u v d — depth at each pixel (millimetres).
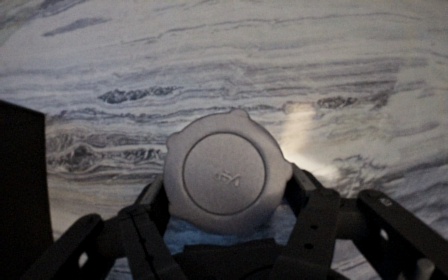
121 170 168
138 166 167
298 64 167
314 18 170
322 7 171
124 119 173
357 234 87
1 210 127
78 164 172
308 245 61
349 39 166
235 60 171
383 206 78
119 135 171
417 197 149
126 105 174
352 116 160
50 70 184
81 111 176
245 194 116
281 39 170
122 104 174
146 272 56
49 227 165
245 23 174
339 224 88
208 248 73
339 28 168
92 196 168
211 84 170
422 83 158
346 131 159
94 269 87
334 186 155
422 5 165
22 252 135
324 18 170
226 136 120
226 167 119
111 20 184
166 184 118
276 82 167
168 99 172
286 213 156
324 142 159
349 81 163
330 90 163
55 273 61
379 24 166
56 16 191
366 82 161
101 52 181
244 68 170
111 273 160
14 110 145
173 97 171
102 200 167
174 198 116
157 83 174
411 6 165
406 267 60
